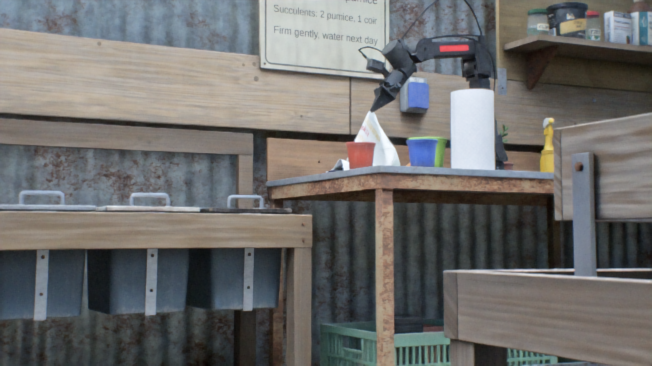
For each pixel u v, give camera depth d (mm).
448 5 3625
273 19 3142
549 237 3601
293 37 3173
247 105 3094
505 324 1056
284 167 3111
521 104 3623
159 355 3009
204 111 3024
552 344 988
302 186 2857
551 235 3591
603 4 3845
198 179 3118
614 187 1066
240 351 2950
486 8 3711
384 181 2440
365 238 3385
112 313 2469
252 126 3098
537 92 3663
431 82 3439
